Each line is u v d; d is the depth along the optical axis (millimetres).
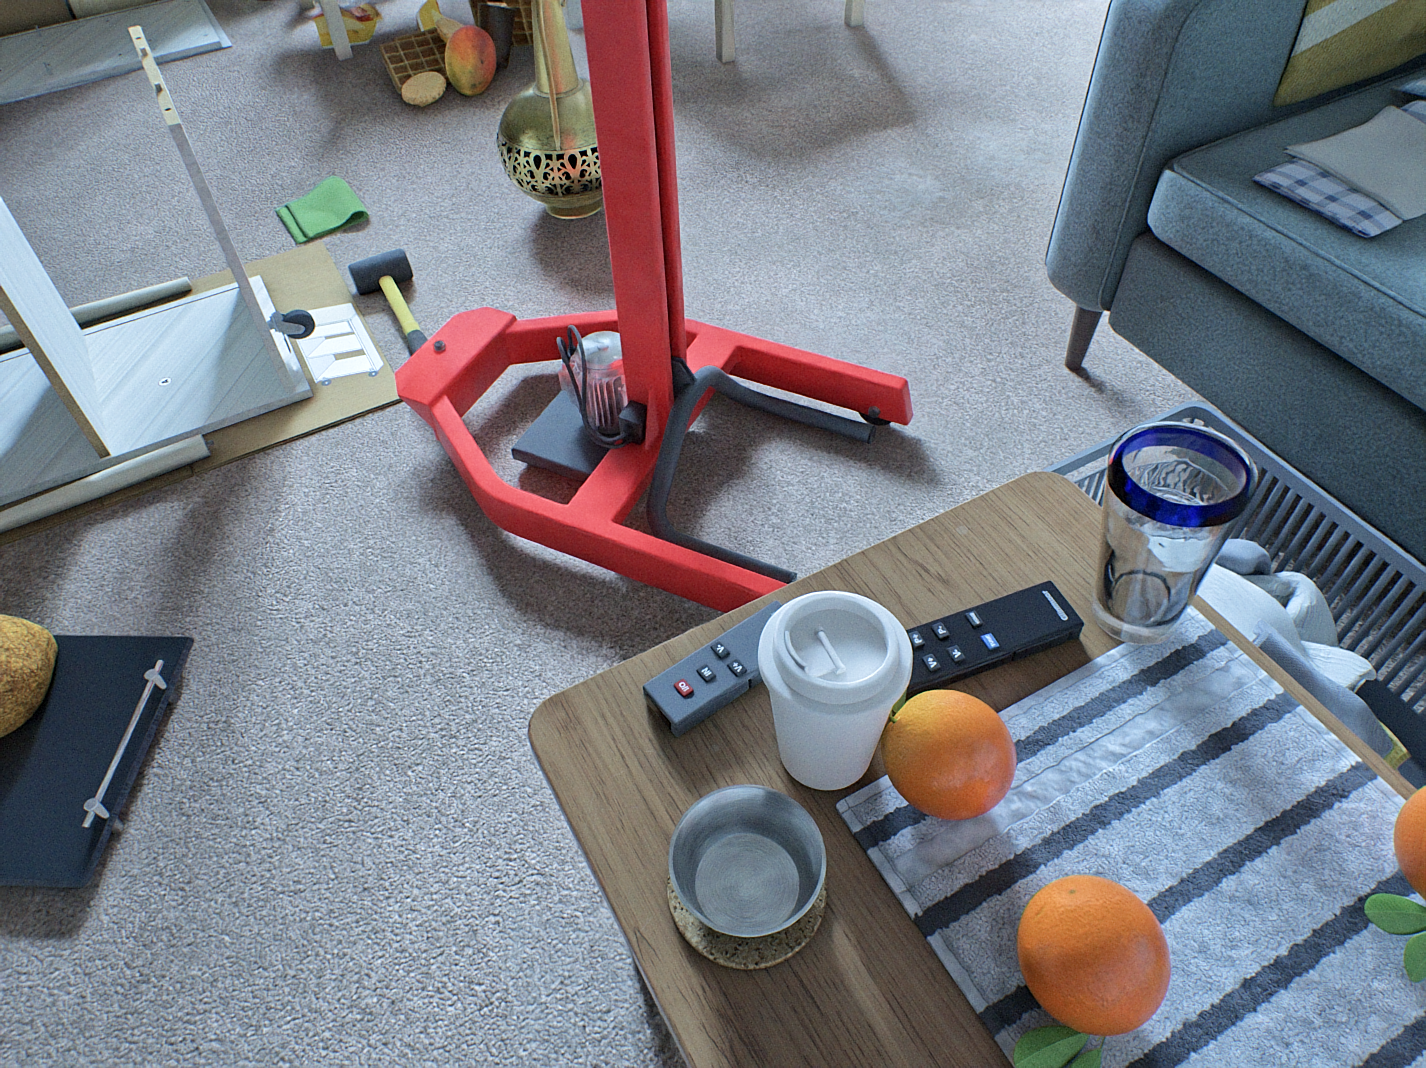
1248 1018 574
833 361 1493
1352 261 1063
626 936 623
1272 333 1189
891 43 2389
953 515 840
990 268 1780
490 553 1383
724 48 2323
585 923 1046
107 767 1151
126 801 1155
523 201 1978
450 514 1433
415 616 1316
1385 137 1177
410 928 1049
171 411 1567
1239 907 616
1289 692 718
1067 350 1579
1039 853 643
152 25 2566
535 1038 974
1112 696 716
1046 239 1833
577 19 2489
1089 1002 525
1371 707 1150
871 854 646
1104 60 1225
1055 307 1700
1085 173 1320
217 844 1117
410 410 1583
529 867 1088
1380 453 1123
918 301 1723
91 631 1317
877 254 1819
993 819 659
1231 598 1013
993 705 720
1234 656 735
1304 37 1203
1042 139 2070
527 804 1136
